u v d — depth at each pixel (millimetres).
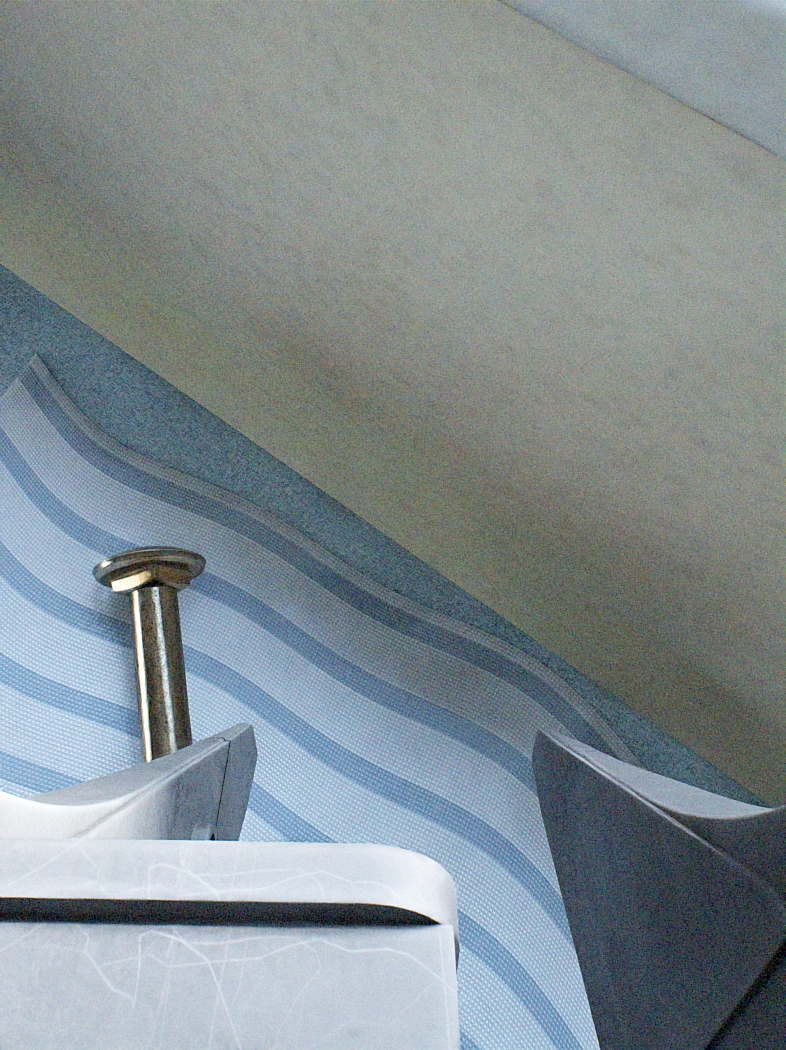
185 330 405
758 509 239
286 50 211
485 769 267
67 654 265
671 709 401
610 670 410
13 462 293
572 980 242
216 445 309
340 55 201
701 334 200
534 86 174
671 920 83
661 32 119
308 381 363
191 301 373
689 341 204
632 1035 97
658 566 300
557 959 244
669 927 84
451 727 271
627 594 333
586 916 117
